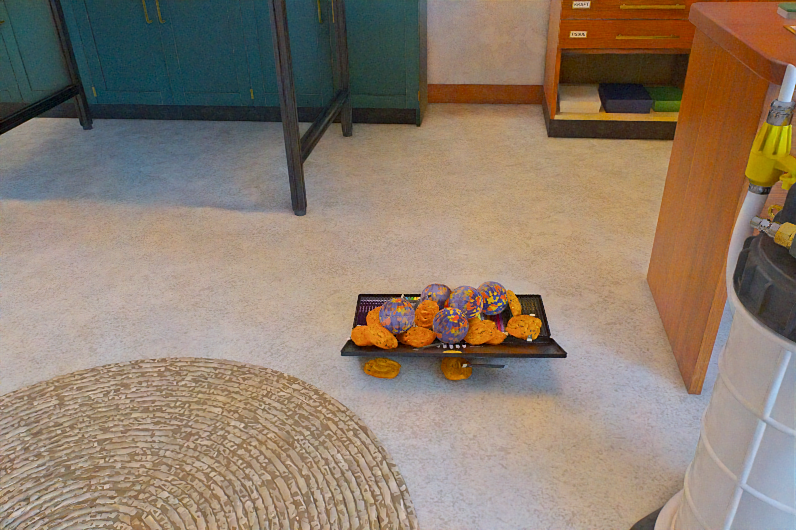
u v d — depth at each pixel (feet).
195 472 4.378
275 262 6.782
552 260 6.680
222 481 4.307
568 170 8.659
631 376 5.131
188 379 5.192
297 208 7.676
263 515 4.066
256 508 4.116
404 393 5.027
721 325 5.669
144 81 10.448
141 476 4.359
